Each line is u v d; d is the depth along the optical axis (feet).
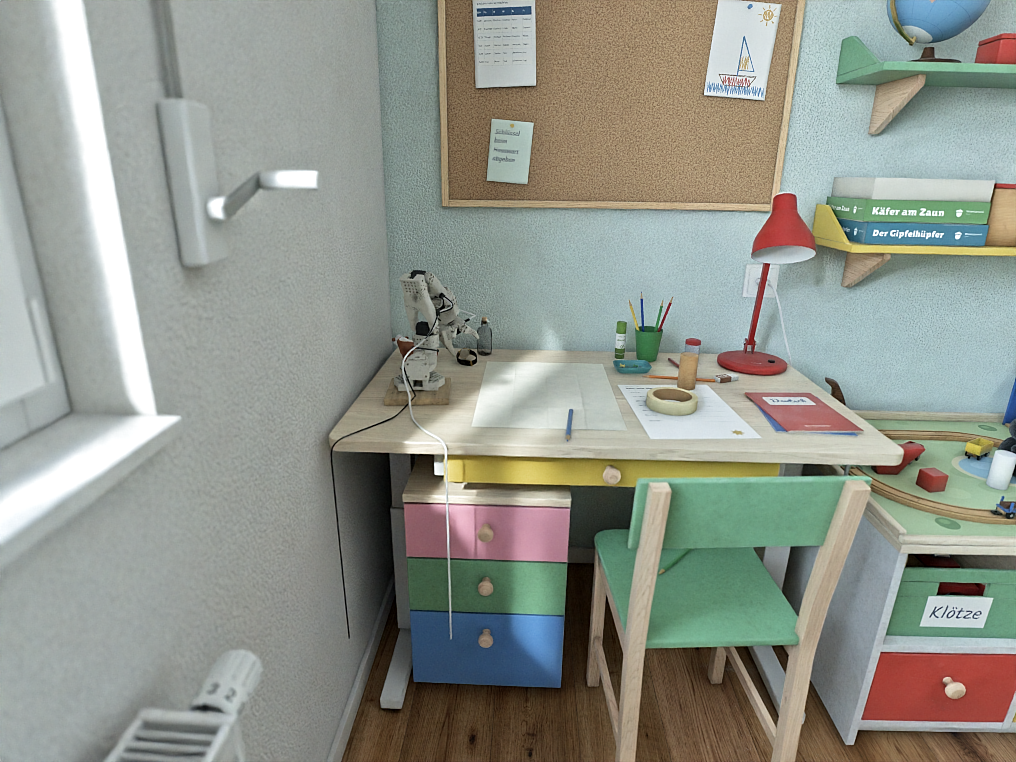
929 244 4.350
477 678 4.358
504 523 3.923
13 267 1.668
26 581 1.465
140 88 1.859
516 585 4.077
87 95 1.672
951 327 5.203
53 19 1.611
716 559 3.999
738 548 4.120
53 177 1.751
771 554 4.612
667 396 4.178
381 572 5.234
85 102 1.679
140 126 1.866
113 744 1.789
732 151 4.788
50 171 1.745
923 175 4.814
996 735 4.164
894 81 4.371
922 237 4.336
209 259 2.112
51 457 1.671
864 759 4.005
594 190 4.933
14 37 1.630
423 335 4.300
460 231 5.127
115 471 1.653
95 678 1.712
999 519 3.727
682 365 4.335
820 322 5.242
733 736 4.188
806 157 4.813
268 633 2.911
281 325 3.002
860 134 4.738
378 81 4.751
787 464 4.378
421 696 4.506
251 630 2.725
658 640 3.288
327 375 3.714
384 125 4.877
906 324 5.213
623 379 4.605
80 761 1.650
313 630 3.545
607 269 5.176
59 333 1.910
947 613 3.832
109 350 1.922
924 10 3.948
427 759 4.008
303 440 3.334
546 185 4.937
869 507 3.888
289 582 3.167
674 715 4.358
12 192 1.729
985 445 4.577
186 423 2.172
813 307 5.202
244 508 2.641
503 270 5.218
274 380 2.933
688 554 4.052
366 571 4.731
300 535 3.315
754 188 4.872
